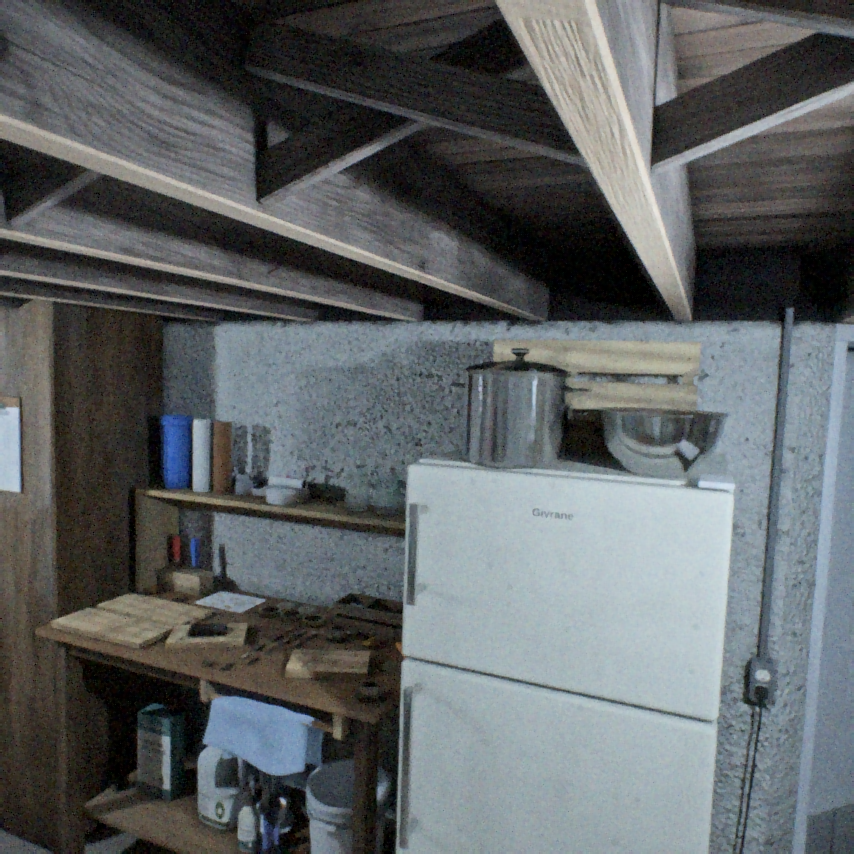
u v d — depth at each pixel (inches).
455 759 54.07
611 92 15.22
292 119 30.31
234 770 85.51
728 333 70.24
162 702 104.62
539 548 50.19
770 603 69.12
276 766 65.96
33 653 88.70
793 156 41.91
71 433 86.63
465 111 23.21
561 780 50.70
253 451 95.41
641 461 49.73
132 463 96.17
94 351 89.07
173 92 23.77
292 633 81.75
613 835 49.41
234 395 95.93
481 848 53.68
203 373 97.87
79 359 87.04
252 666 72.36
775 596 69.88
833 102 33.76
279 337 92.12
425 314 84.83
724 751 72.78
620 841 49.23
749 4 19.69
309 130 27.14
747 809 69.73
